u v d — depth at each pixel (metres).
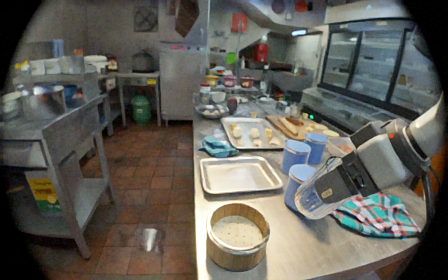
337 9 2.411
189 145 2.711
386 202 0.546
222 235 0.402
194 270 1.142
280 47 5.201
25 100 0.751
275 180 0.621
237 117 1.257
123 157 2.296
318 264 0.373
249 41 4.321
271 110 1.447
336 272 0.356
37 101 0.768
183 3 1.339
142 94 3.273
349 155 0.219
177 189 1.839
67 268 1.023
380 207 0.533
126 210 1.542
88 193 1.335
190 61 2.864
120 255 1.177
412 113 1.596
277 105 1.475
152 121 3.493
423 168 0.170
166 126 3.287
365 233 0.437
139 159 2.282
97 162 2.144
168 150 2.535
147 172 2.054
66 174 1.054
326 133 1.020
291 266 0.370
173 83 2.955
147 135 2.922
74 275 0.995
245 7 3.696
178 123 3.492
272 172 0.651
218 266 0.364
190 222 1.492
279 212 0.510
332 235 0.444
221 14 4.038
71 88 1.128
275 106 1.574
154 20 3.150
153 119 3.595
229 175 0.651
